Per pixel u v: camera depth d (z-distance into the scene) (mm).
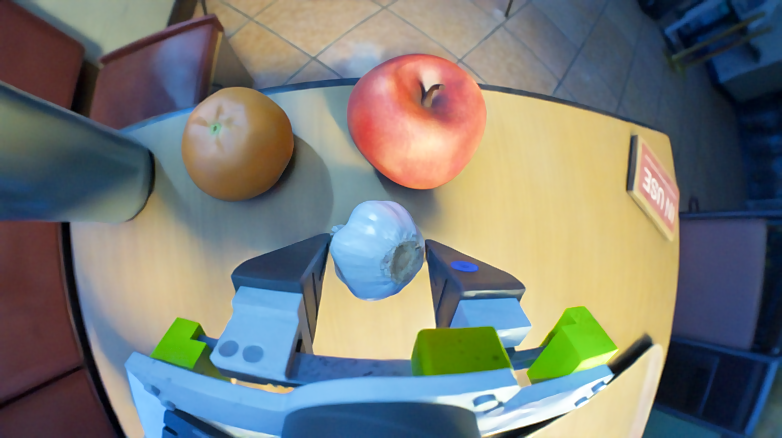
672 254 201
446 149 98
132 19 442
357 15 862
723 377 278
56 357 219
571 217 171
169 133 133
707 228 286
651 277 192
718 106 1489
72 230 118
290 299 71
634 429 193
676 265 203
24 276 188
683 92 1264
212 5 770
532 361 75
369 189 151
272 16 814
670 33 1216
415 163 104
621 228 182
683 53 1074
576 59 1018
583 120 175
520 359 74
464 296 77
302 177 146
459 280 82
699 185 1262
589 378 54
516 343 71
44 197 52
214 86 445
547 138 168
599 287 177
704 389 324
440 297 99
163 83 371
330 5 846
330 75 852
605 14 1096
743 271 206
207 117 90
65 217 70
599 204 177
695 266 312
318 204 148
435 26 905
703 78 1421
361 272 108
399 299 154
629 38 1131
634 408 193
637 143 177
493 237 161
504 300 78
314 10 838
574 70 1011
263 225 144
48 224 250
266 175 111
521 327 67
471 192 159
